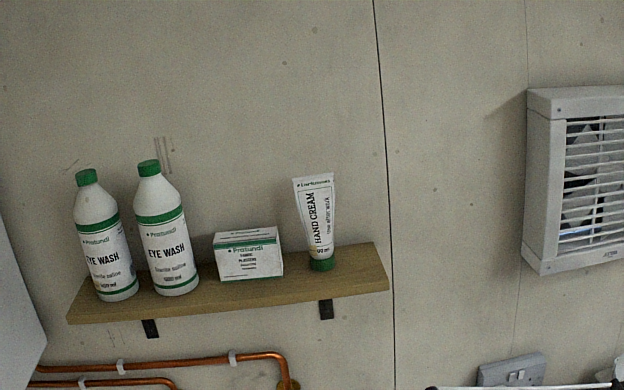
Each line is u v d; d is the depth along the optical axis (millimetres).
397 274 914
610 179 806
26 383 790
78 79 746
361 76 777
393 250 895
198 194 833
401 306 942
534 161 811
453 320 964
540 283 949
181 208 767
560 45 771
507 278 937
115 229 758
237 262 797
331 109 794
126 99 765
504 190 866
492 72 785
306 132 806
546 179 776
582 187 783
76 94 755
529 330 993
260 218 856
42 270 868
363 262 823
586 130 771
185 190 829
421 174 845
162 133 790
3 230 808
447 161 839
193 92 770
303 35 748
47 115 763
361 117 802
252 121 794
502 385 988
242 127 796
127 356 950
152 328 923
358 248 867
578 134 746
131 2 708
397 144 822
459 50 769
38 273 870
